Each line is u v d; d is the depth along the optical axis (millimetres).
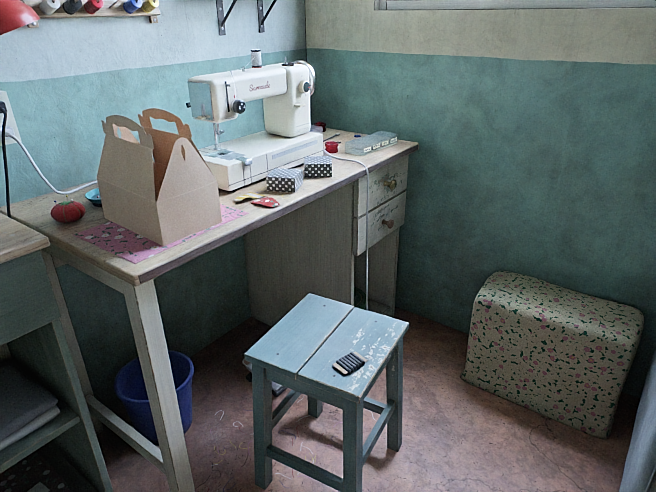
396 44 1648
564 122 1426
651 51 1247
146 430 1409
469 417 1529
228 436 1472
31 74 1139
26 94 1141
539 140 1485
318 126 1774
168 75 1426
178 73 1452
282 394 1627
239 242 1856
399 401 1328
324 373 1065
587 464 1374
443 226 1796
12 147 1146
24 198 1196
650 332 1498
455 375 1700
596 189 1442
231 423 1517
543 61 1400
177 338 1728
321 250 1630
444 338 1887
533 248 1624
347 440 1081
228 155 1258
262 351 1134
